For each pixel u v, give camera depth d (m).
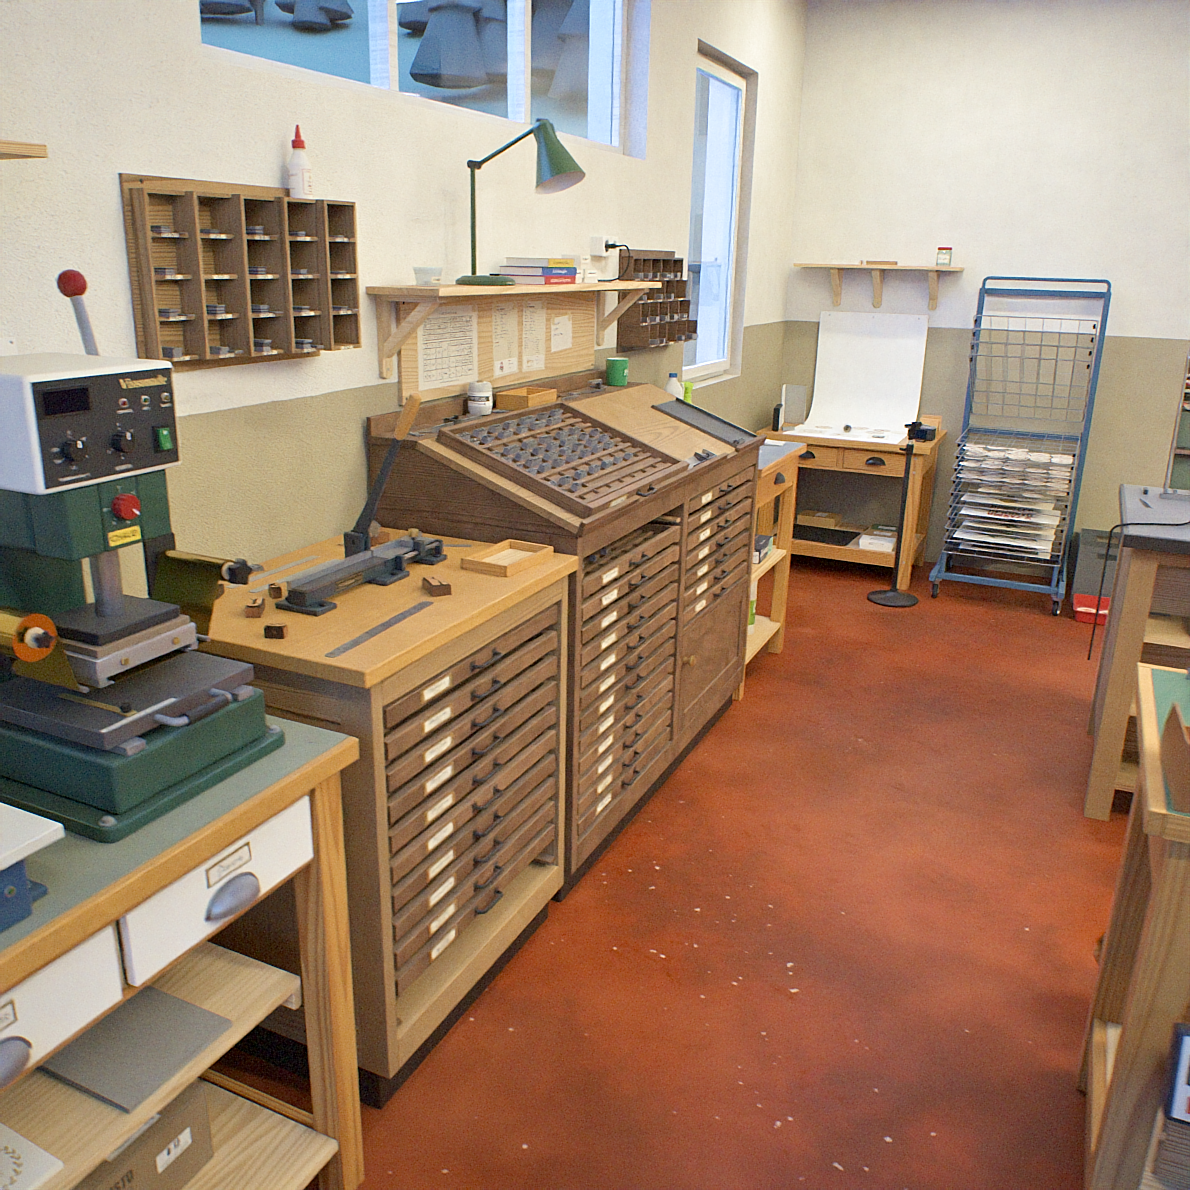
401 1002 2.090
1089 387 5.333
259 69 2.209
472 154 2.825
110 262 1.845
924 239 5.485
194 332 1.992
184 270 1.962
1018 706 3.988
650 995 2.379
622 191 3.715
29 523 1.347
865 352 5.750
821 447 5.391
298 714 1.838
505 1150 1.954
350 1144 1.824
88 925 1.194
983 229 5.352
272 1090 2.082
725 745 3.621
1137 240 5.070
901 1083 2.132
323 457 2.452
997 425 5.573
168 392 1.412
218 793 1.448
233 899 1.423
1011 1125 2.030
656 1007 2.341
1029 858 2.959
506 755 2.238
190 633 1.499
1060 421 5.434
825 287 5.768
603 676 2.691
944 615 5.014
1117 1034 2.021
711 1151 1.960
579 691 2.534
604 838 2.936
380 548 2.205
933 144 5.346
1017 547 5.240
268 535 2.322
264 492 2.290
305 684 1.803
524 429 2.767
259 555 2.305
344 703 1.776
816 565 5.802
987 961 2.515
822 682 4.182
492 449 2.589
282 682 1.826
